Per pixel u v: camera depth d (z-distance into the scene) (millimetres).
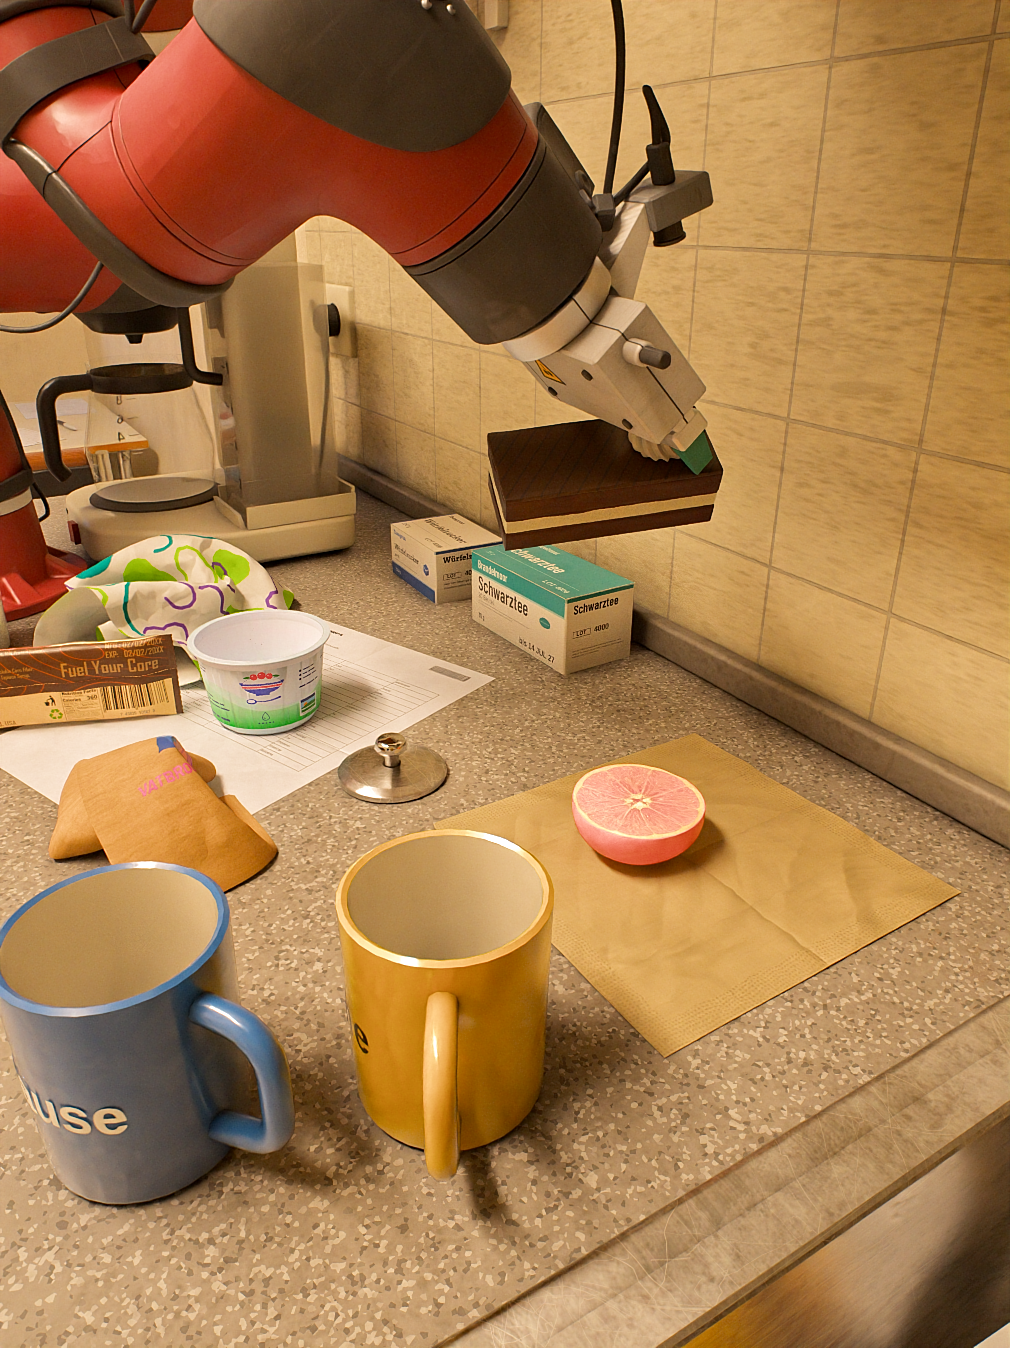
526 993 343
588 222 431
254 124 373
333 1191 349
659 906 491
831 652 635
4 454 838
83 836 513
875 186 533
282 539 954
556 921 481
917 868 521
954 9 474
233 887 507
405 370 1081
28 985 348
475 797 586
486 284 421
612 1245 327
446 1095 300
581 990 440
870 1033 417
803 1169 354
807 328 594
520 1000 341
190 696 706
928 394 533
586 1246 330
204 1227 336
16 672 637
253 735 653
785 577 656
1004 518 511
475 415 968
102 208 419
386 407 1145
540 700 702
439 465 1059
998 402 500
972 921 483
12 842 542
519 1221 338
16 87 411
